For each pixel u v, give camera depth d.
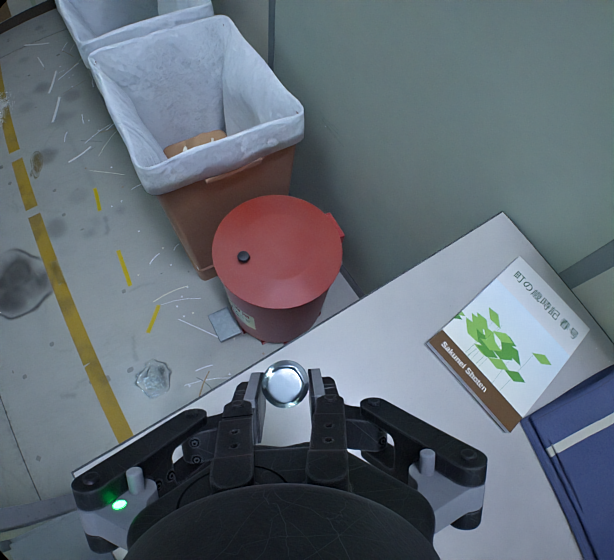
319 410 0.146
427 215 0.752
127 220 1.296
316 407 0.149
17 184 1.299
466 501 0.105
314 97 0.891
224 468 0.098
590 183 0.435
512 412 0.429
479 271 0.523
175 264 1.252
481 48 0.467
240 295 0.809
